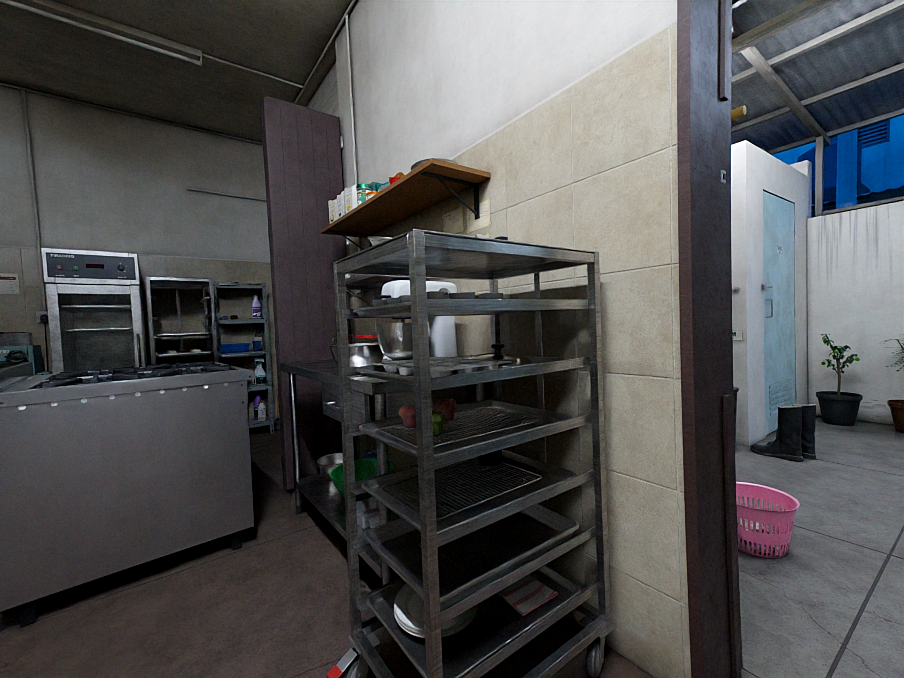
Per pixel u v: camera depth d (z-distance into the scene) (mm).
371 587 1604
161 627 1452
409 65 2030
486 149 1600
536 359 1263
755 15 2676
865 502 2174
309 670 1236
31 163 3245
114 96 3363
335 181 2715
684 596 1080
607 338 1215
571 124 1280
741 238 3077
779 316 3516
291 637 1369
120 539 1643
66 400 1542
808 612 1403
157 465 1715
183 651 1339
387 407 1417
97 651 1364
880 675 1168
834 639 1291
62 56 2890
